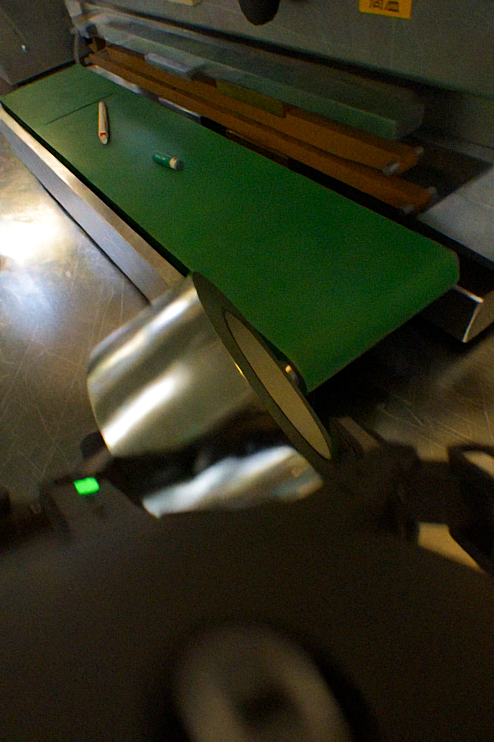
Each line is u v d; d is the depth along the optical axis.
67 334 0.474
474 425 0.332
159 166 0.451
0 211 0.673
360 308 0.286
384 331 0.293
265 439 0.124
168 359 0.134
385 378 0.371
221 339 0.129
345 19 0.272
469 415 0.338
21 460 0.384
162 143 0.483
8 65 0.983
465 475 0.099
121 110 0.562
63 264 0.556
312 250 0.328
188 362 0.130
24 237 0.613
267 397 0.135
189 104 0.556
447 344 0.381
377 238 0.324
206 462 0.127
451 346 0.379
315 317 0.287
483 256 0.306
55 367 0.447
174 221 0.384
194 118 0.559
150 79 0.613
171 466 0.129
